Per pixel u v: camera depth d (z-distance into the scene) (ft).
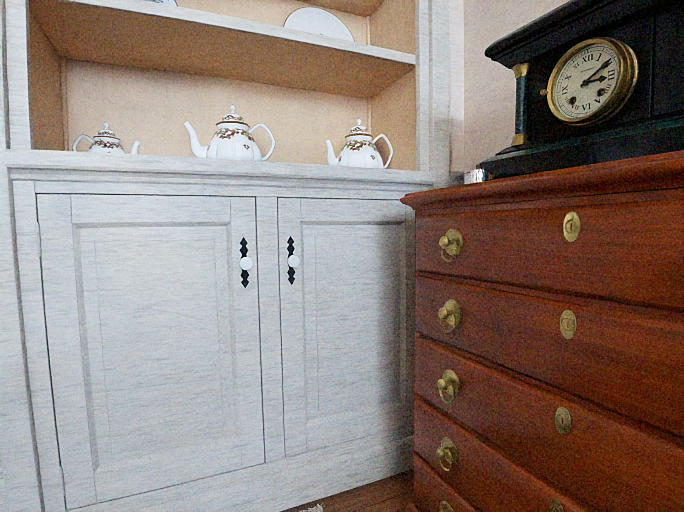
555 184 1.677
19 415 2.310
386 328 3.484
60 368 2.443
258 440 3.045
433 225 2.544
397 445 3.568
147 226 2.639
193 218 2.730
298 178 2.971
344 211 3.223
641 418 1.407
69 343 2.456
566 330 1.684
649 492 1.381
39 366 2.390
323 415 3.311
